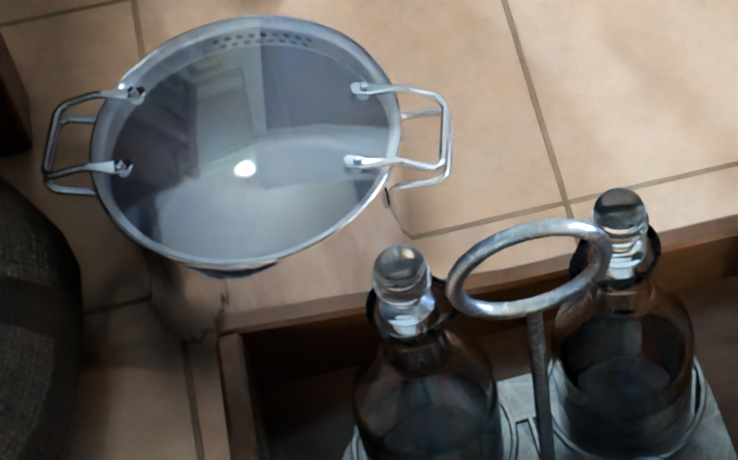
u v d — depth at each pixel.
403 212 1.649
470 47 1.865
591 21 1.881
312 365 0.842
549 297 0.655
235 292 1.545
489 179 1.766
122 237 1.737
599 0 1.898
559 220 0.622
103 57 1.870
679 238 0.846
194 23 1.894
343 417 0.836
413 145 1.793
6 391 1.468
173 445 1.604
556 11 1.890
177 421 1.618
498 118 1.810
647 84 1.830
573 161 1.776
